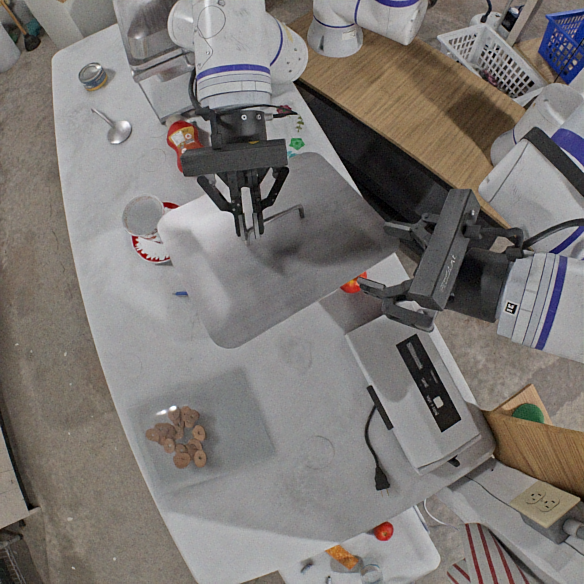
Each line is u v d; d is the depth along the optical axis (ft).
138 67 2.371
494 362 4.780
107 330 2.449
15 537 3.401
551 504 1.302
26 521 3.638
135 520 3.857
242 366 2.405
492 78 6.307
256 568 1.893
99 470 4.075
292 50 1.704
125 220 2.356
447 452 1.975
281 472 2.155
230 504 2.059
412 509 3.089
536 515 1.295
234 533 1.983
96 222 2.751
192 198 2.843
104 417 4.358
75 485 3.955
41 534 3.596
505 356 4.809
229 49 1.303
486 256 1.141
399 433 2.085
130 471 4.112
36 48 6.987
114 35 3.576
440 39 5.823
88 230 2.725
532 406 2.220
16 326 4.728
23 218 5.391
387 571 2.820
